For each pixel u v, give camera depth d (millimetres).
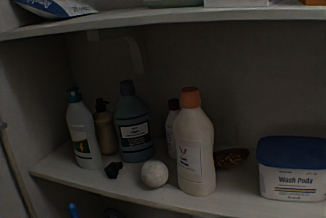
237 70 798
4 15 780
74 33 989
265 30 724
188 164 672
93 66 1007
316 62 695
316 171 569
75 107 808
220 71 821
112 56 958
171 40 849
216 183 732
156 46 877
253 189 688
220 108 863
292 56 718
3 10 774
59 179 834
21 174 874
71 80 1062
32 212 867
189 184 690
